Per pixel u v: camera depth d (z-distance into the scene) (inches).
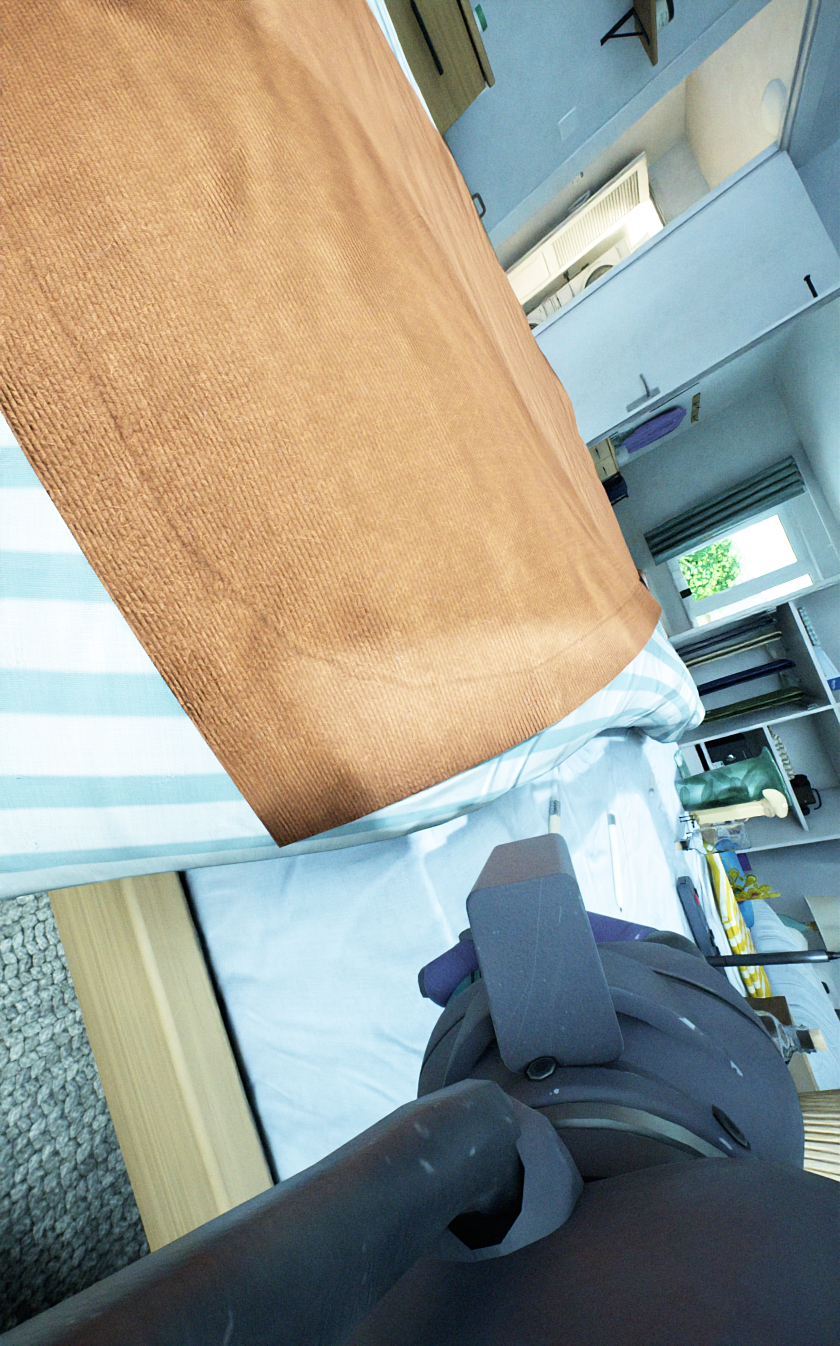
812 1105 11.31
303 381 4.33
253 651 4.39
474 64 49.95
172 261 4.08
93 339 3.86
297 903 8.41
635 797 22.27
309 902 8.25
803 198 89.90
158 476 3.96
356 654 4.63
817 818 90.83
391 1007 7.55
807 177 95.42
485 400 5.74
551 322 116.61
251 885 9.01
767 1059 2.30
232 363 4.12
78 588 4.37
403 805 5.84
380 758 5.00
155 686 4.59
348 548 4.46
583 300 112.95
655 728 21.49
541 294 216.66
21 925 18.14
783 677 101.07
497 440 5.58
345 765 4.95
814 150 93.03
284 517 4.27
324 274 4.60
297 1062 8.88
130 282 3.98
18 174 3.99
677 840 28.99
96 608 4.41
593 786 16.27
